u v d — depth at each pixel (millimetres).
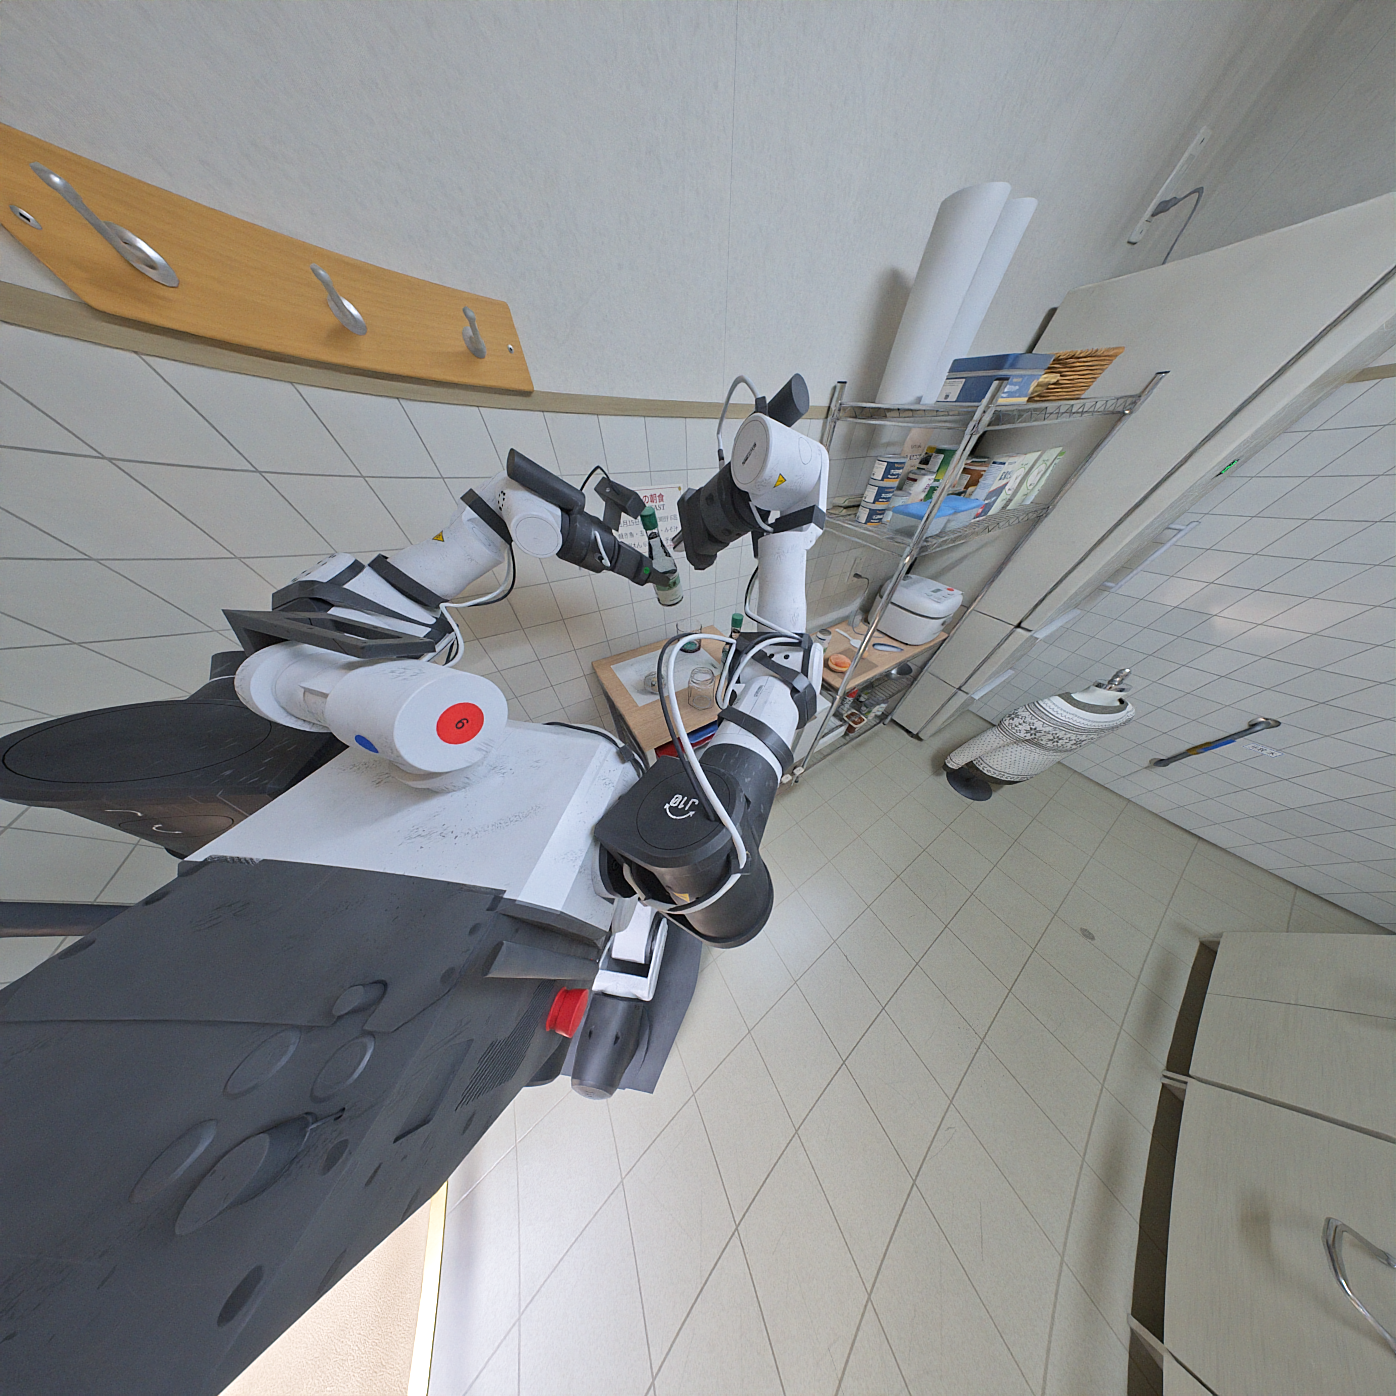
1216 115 1007
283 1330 134
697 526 485
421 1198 179
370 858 209
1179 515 1279
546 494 439
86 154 354
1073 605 1474
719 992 1121
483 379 494
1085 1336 827
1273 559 1262
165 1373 120
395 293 428
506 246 456
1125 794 1775
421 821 227
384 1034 158
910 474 924
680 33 457
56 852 533
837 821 1591
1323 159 1094
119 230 361
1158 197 1049
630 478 688
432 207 422
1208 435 947
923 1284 829
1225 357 899
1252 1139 891
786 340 695
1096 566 1139
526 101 422
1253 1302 766
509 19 402
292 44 364
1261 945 1191
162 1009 166
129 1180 140
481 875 204
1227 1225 831
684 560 889
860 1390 765
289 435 456
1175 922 1376
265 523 489
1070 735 1267
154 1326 124
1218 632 1382
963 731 2076
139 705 260
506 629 746
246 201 382
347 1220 144
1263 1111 914
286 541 507
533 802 241
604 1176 881
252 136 371
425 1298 801
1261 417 890
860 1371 773
